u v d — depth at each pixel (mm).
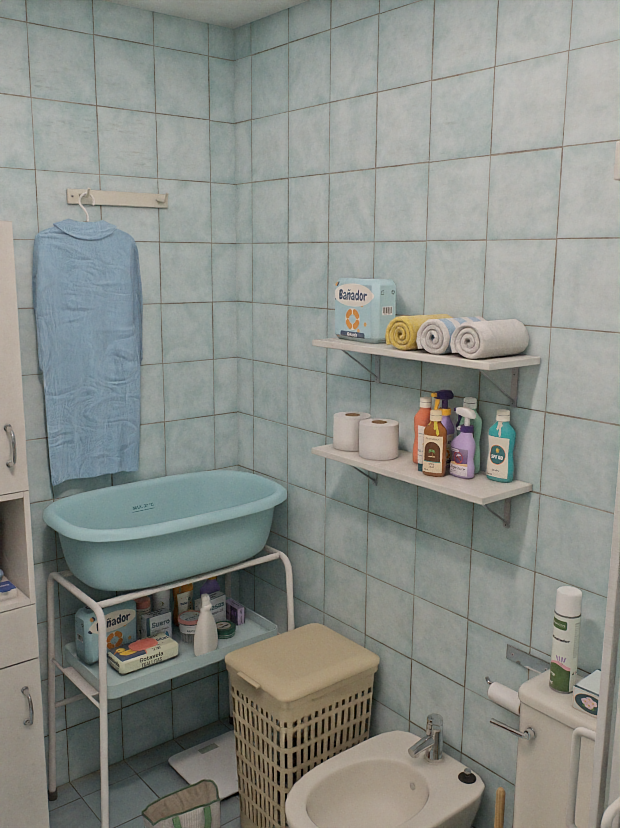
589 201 1752
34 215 2367
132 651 2479
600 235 1742
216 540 2424
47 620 2535
